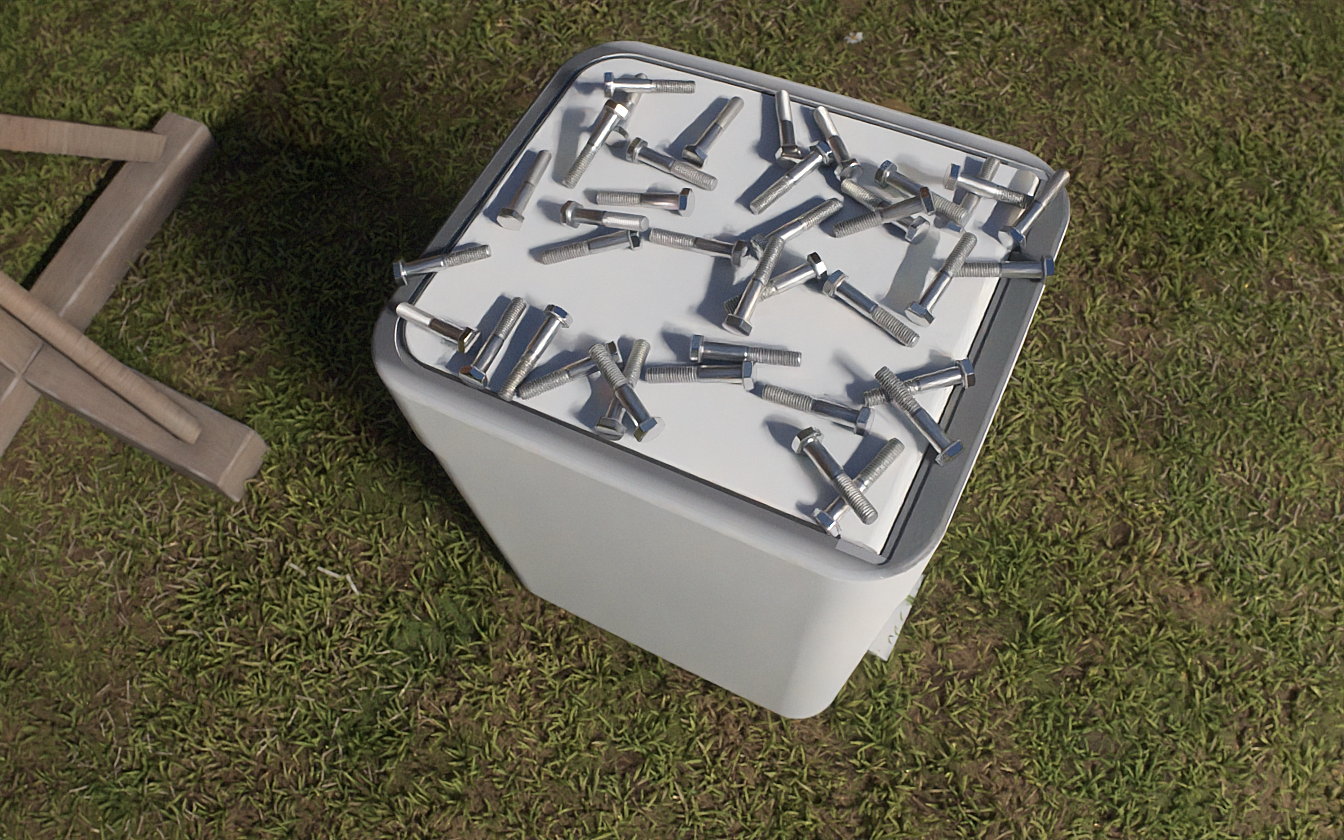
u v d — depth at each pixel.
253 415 0.957
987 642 0.863
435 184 1.074
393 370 0.524
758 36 1.148
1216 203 1.044
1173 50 1.136
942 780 0.817
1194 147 1.075
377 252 1.038
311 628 0.875
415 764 0.820
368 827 0.811
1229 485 0.914
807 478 0.466
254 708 0.850
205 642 0.872
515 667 0.865
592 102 0.588
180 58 1.172
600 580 0.687
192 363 0.993
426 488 0.934
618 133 0.559
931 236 0.517
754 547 0.462
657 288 0.523
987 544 0.895
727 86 0.581
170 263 1.037
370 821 0.813
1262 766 0.807
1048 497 0.910
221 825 0.806
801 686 0.690
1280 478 0.915
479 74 1.136
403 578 0.899
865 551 0.451
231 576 0.902
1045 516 0.907
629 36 1.144
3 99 1.164
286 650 0.865
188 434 0.890
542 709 0.850
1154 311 0.991
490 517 0.680
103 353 0.829
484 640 0.868
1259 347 0.966
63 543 0.913
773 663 0.660
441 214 1.051
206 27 1.192
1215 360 0.965
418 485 0.935
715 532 0.469
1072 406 0.951
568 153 0.572
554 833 0.808
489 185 0.573
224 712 0.849
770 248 0.501
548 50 1.148
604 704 0.851
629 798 0.819
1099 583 0.880
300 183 1.078
